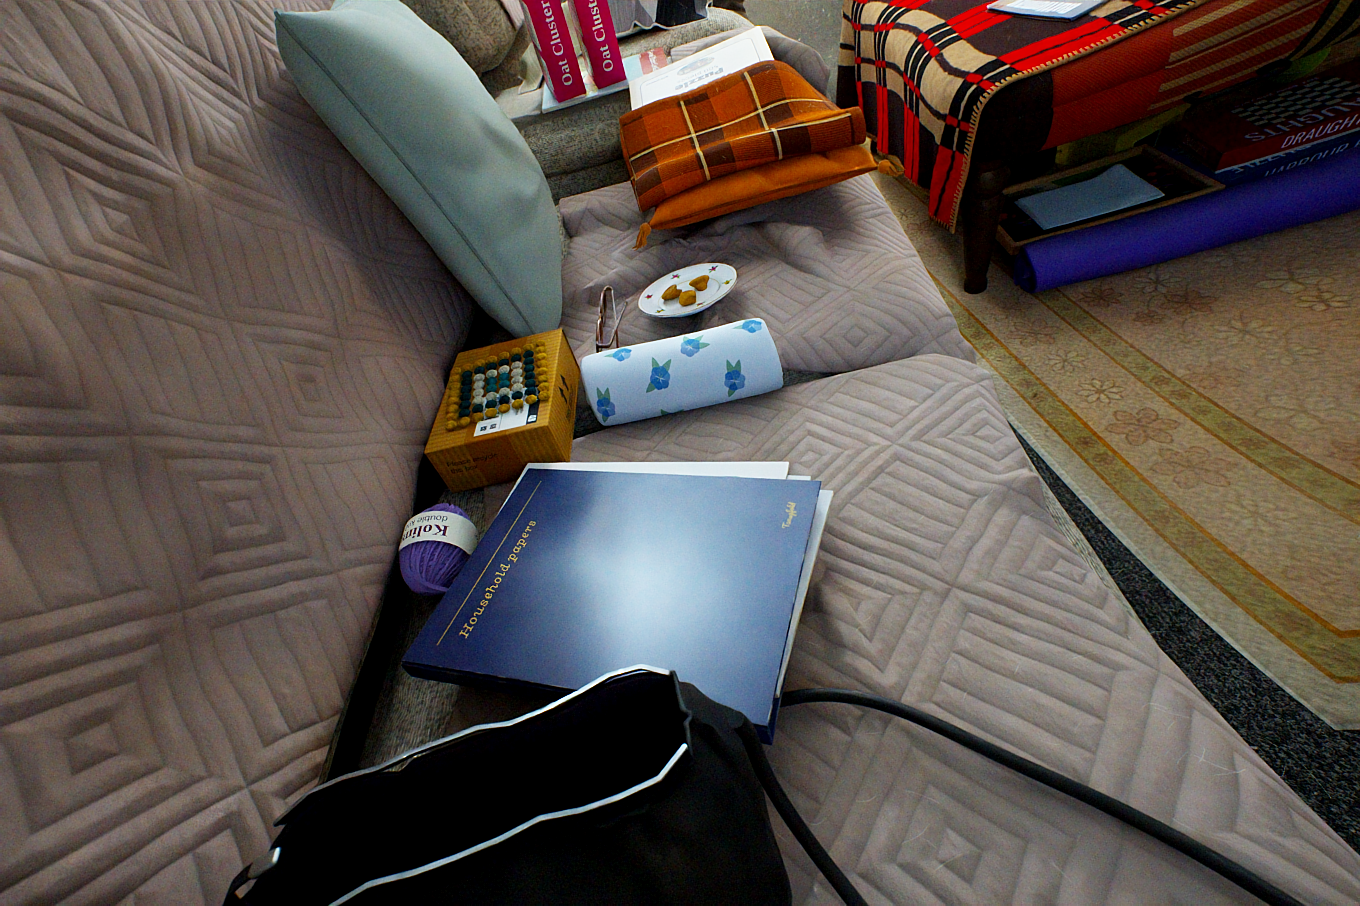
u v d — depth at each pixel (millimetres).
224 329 676
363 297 861
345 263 851
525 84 1734
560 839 375
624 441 845
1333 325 1308
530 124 1420
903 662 552
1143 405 1273
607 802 365
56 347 520
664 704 465
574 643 582
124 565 512
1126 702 505
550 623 604
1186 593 1023
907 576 605
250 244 739
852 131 1023
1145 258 1489
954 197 1407
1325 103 1600
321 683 595
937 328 882
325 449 719
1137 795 467
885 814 484
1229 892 436
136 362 574
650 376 827
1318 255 1435
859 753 514
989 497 650
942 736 509
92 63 652
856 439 736
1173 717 497
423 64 855
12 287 520
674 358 825
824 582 617
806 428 770
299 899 429
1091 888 441
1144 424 1243
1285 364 1269
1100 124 1297
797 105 1093
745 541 618
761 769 428
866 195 1154
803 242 1004
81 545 498
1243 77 1288
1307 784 871
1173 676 528
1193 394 1265
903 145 1656
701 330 938
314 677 593
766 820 448
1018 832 463
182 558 544
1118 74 1245
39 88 604
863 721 528
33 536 483
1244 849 448
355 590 661
